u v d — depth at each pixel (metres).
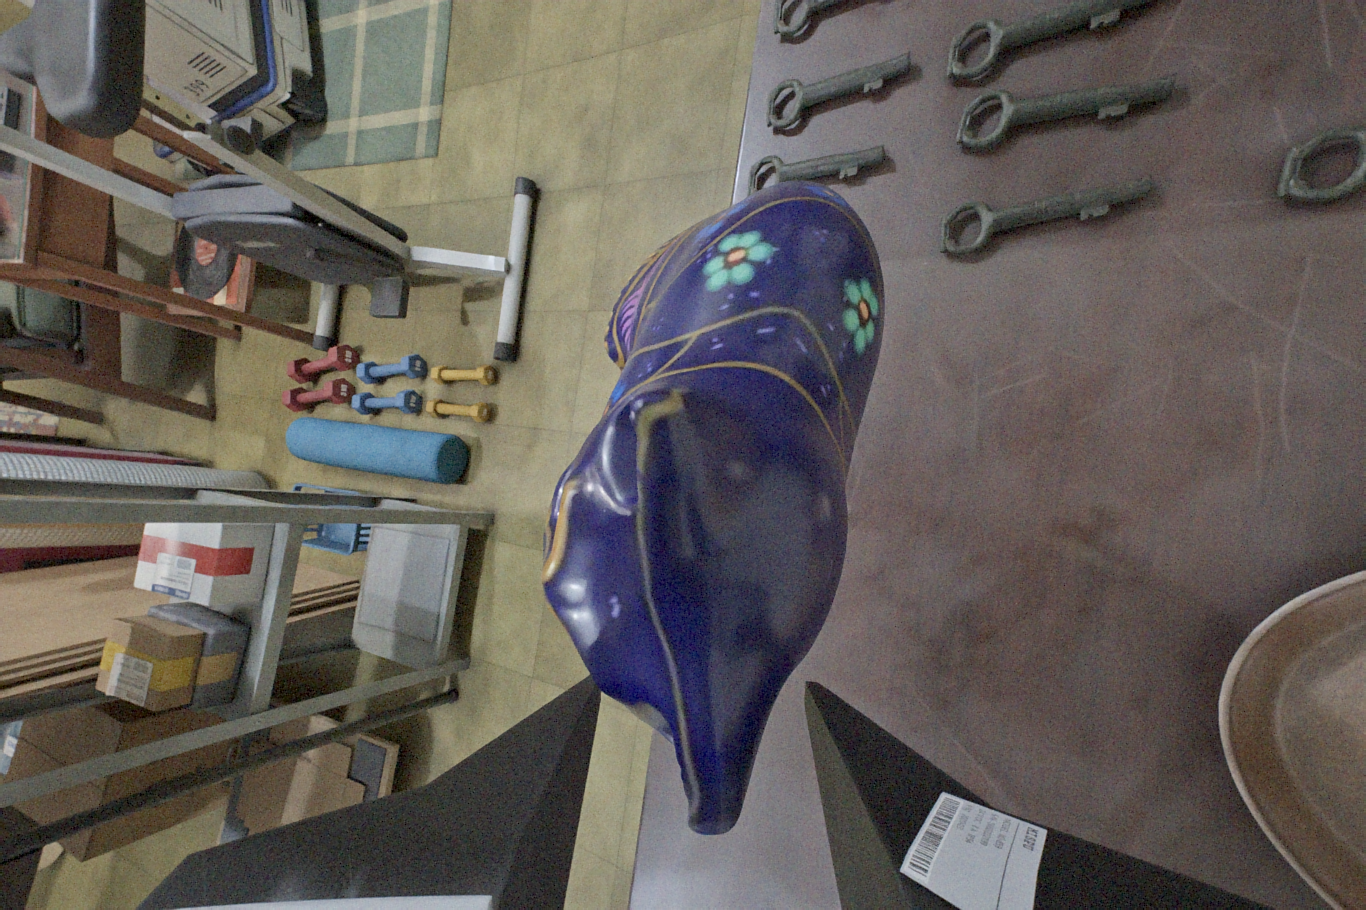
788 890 0.345
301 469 1.928
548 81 1.563
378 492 1.758
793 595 0.103
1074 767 0.290
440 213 1.722
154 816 1.725
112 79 0.895
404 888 0.070
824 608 0.112
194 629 1.106
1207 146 0.288
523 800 0.083
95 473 1.669
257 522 1.078
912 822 0.079
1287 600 0.264
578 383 1.452
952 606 0.316
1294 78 0.279
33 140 1.344
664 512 0.089
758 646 0.102
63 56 0.910
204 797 1.812
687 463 0.085
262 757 1.171
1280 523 0.266
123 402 2.428
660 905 0.379
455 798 0.084
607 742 1.333
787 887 0.345
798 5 0.384
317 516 1.161
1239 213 0.281
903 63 0.343
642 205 1.403
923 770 0.092
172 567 1.123
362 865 0.073
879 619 0.331
